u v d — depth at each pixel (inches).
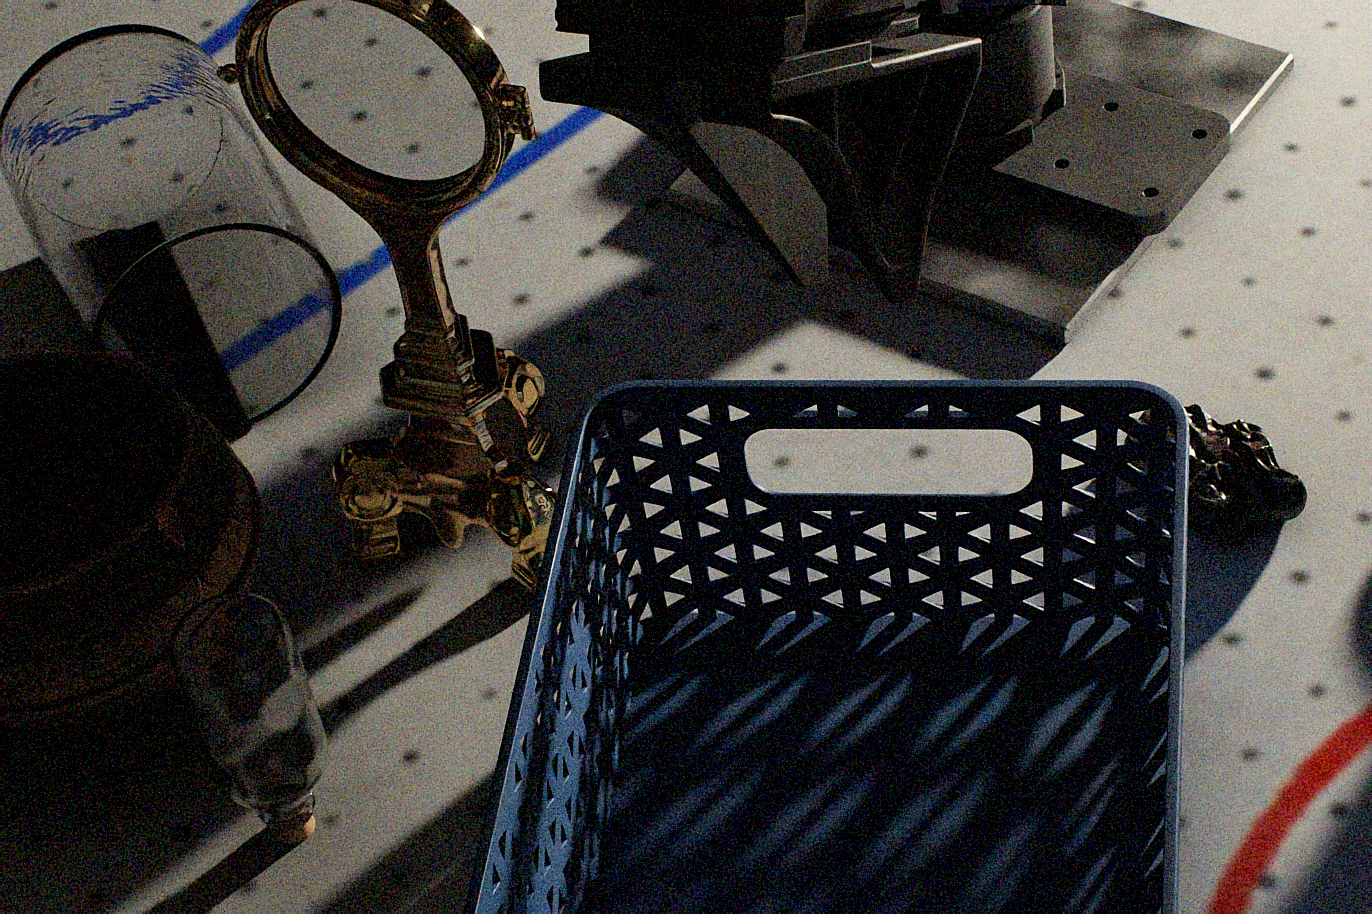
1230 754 40.58
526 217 50.35
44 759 43.22
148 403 44.10
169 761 42.89
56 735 41.46
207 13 55.62
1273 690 41.26
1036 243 47.76
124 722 41.89
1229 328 46.36
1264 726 40.84
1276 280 46.98
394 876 40.92
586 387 47.25
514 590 44.38
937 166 35.02
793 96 31.93
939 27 47.58
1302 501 42.91
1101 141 48.69
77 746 43.26
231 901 40.97
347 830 41.59
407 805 41.77
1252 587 42.61
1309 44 50.94
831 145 32.90
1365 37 50.88
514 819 36.46
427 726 42.74
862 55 32.72
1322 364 45.55
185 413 42.01
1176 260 47.59
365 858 41.20
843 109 33.77
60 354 43.20
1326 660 41.51
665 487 45.48
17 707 40.75
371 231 50.60
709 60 31.82
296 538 45.71
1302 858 39.24
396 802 41.83
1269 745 40.61
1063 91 49.26
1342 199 48.10
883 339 47.16
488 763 42.11
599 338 48.01
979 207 48.54
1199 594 42.65
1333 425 44.63
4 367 43.26
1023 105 48.55
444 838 41.28
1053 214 48.19
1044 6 47.82
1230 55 50.44
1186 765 40.55
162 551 40.71
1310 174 48.62
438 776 42.06
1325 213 47.92
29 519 45.18
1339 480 43.84
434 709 42.95
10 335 49.89
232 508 41.95
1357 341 45.80
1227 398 45.30
